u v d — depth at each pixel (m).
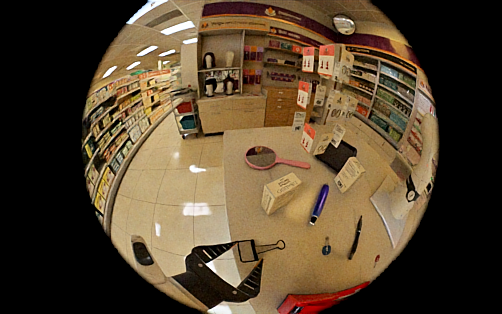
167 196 0.967
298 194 0.278
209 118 1.837
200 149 1.756
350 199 0.246
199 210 0.945
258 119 2.106
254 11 1.071
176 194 1.028
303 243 0.166
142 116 1.664
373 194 0.230
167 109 2.921
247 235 0.185
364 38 0.823
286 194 0.187
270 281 0.092
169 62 6.785
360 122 1.502
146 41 1.175
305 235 0.182
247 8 0.996
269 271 0.114
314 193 0.279
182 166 1.405
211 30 1.022
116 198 0.473
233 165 0.354
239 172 0.333
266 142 0.469
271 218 0.223
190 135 2.078
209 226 0.825
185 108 1.662
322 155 0.415
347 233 0.160
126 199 0.611
